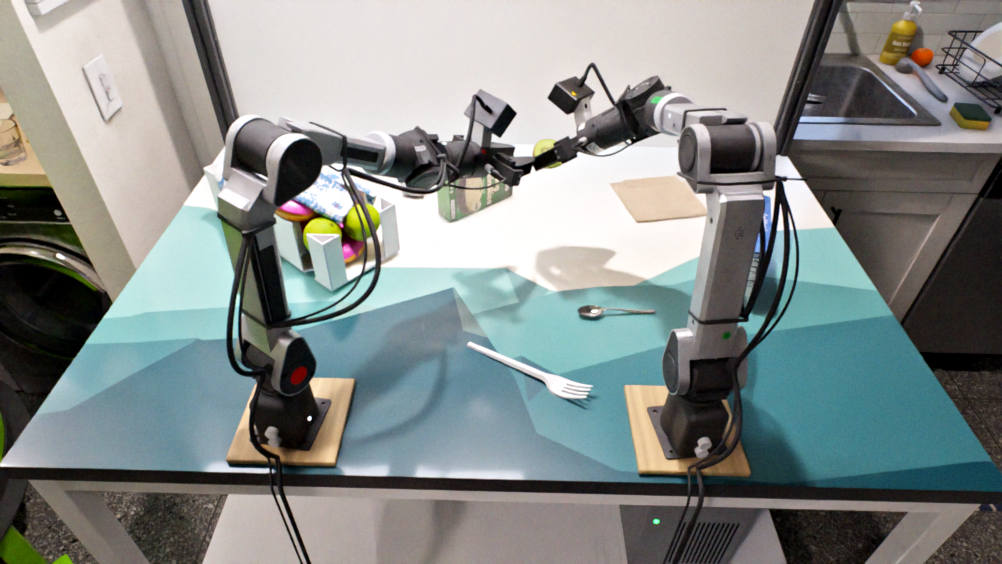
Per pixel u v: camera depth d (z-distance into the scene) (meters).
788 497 0.867
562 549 1.486
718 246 0.715
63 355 1.906
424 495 0.905
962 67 1.872
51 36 1.184
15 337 1.861
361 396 0.960
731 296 0.752
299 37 1.411
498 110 0.929
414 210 1.344
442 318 1.092
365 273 1.183
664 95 0.870
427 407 0.945
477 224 1.306
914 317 2.048
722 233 0.706
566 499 0.903
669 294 1.144
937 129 1.666
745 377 0.804
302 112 1.529
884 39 2.042
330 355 1.024
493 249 1.242
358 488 0.897
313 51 1.430
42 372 2.032
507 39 1.402
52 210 1.605
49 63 1.180
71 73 1.241
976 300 1.993
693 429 0.827
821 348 1.043
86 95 1.287
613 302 1.126
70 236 1.664
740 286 0.746
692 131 0.710
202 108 1.634
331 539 1.501
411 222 1.310
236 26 1.398
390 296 1.134
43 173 1.476
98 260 1.463
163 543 1.732
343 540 1.500
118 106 1.378
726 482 0.852
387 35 1.403
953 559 1.713
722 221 0.700
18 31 1.120
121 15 1.397
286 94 1.500
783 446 0.897
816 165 1.720
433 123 1.539
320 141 0.711
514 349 1.037
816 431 0.917
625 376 0.994
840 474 0.863
